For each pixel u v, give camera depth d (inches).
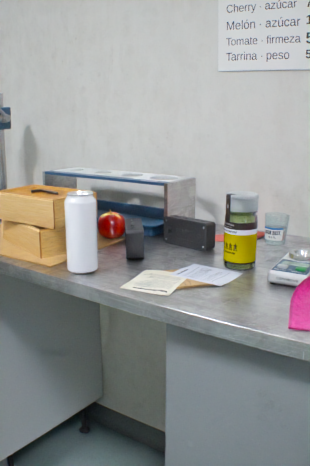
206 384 35.16
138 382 71.19
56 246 45.18
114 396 74.81
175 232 49.04
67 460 68.93
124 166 65.17
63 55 67.88
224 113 55.36
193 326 32.91
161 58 58.76
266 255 45.82
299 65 49.09
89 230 39.78
